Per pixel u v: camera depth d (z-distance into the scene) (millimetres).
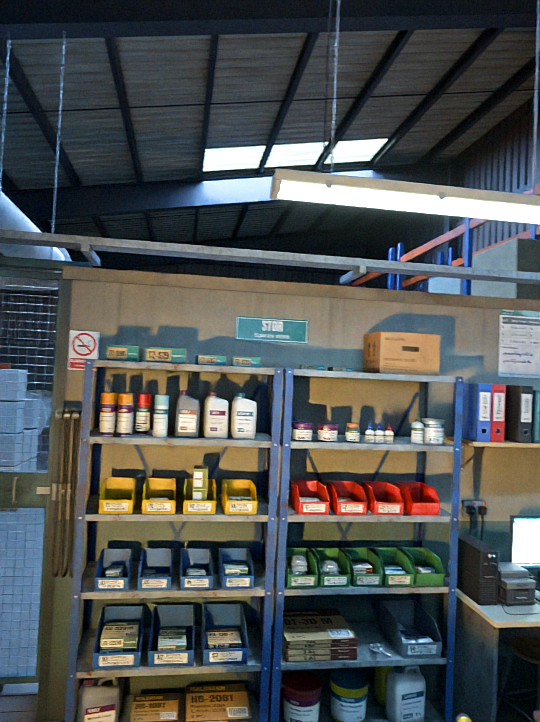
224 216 12732
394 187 2015
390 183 2013
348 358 3275
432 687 3305
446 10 4891
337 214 13761
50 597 2974
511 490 3419
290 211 12273
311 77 6872
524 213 2105
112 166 8938
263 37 5955
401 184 2020
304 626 2905
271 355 3202
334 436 2835
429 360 2964
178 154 8815
